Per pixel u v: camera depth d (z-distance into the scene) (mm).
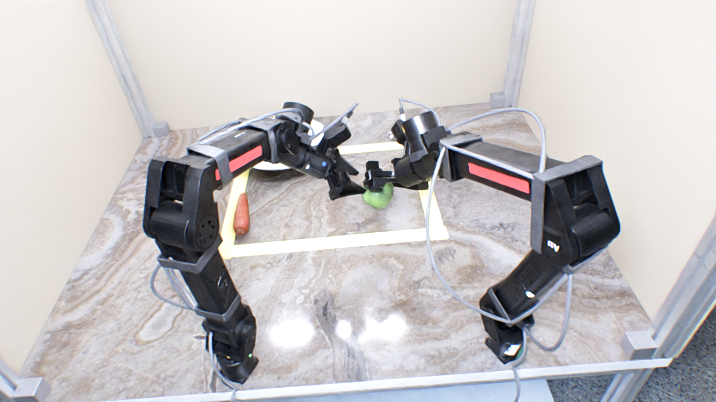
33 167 998
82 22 1232
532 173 598
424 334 906
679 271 800
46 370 908
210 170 616
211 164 643
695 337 1747
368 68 1451
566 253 570
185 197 609
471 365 850
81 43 1219
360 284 1010
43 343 956
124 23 1332
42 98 1046
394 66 1450
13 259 919
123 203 1284
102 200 1257
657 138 828
